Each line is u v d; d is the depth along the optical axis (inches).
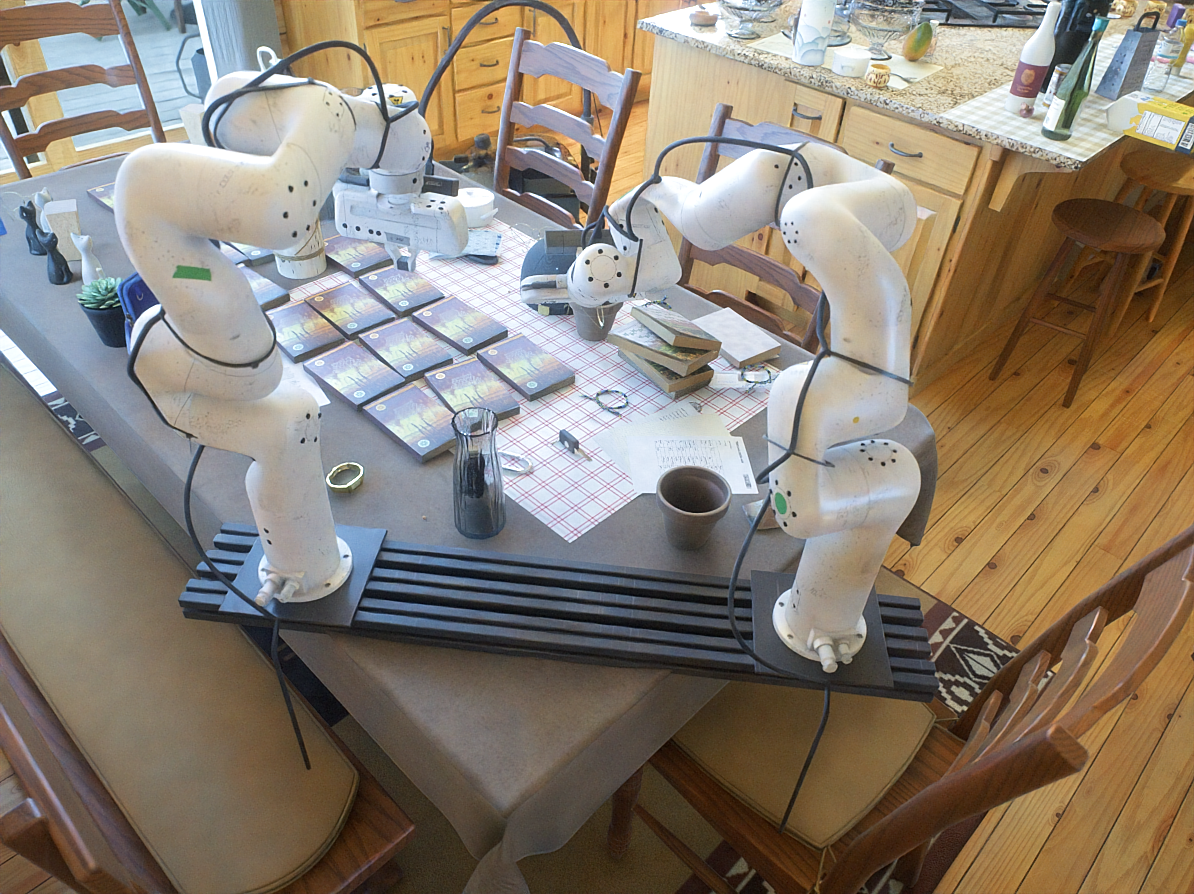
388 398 62.06
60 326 67.71
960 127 96.39
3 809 69.41
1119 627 89.72
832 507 37.86
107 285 64.45
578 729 43.55
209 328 34.31
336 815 50.72
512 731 43.44
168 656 57.81
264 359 36.67
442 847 68.72
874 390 37.00
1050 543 98.45
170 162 31.85
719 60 116.14
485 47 157.46
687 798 56.05
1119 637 88.75
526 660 46.80
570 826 47.50
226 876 47.75
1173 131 92.26
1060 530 100.17
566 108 179.28
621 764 49.28
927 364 116.86
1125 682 34.50
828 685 43.81
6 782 71.09
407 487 56.40
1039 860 70.78
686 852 60.12
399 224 50.75
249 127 34.08
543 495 56.46
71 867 34.39
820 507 37.64
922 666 45.98
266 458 40.58
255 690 56.33
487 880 42.12
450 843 68.99
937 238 104.94
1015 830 72.59
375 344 67.07
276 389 40.39
